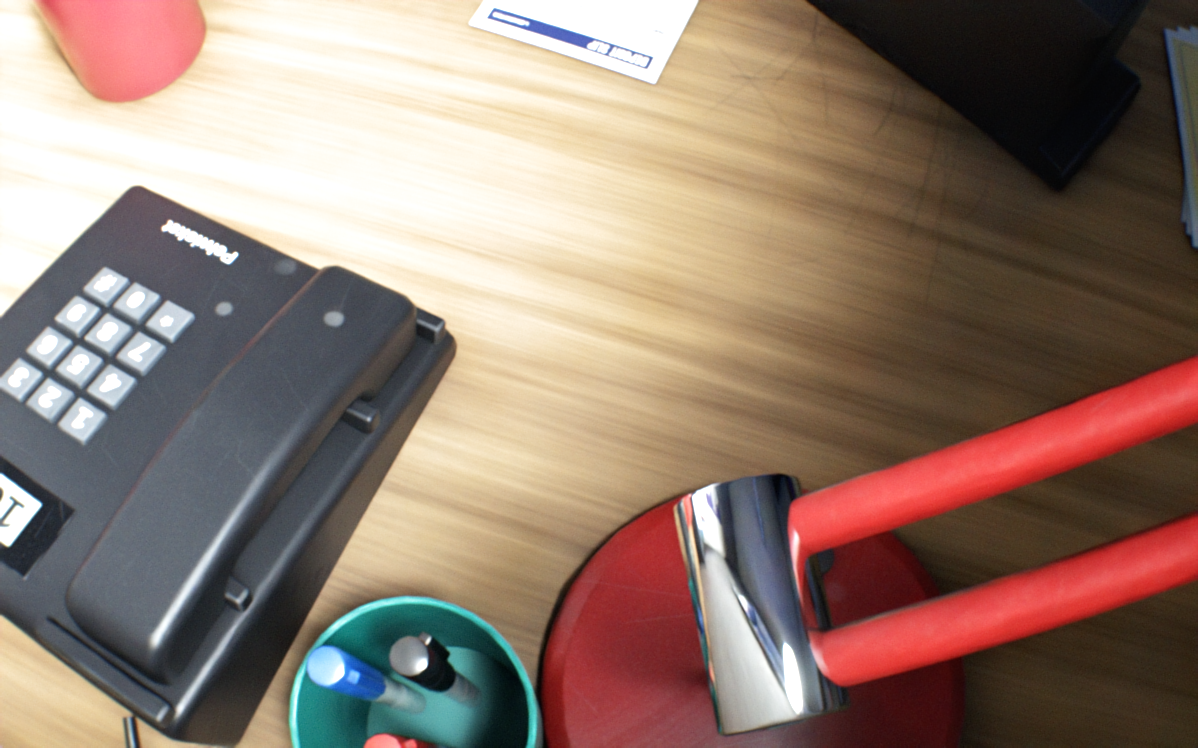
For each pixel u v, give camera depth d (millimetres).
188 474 325
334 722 329
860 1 492
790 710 117
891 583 386
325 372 359
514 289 454
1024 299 457
